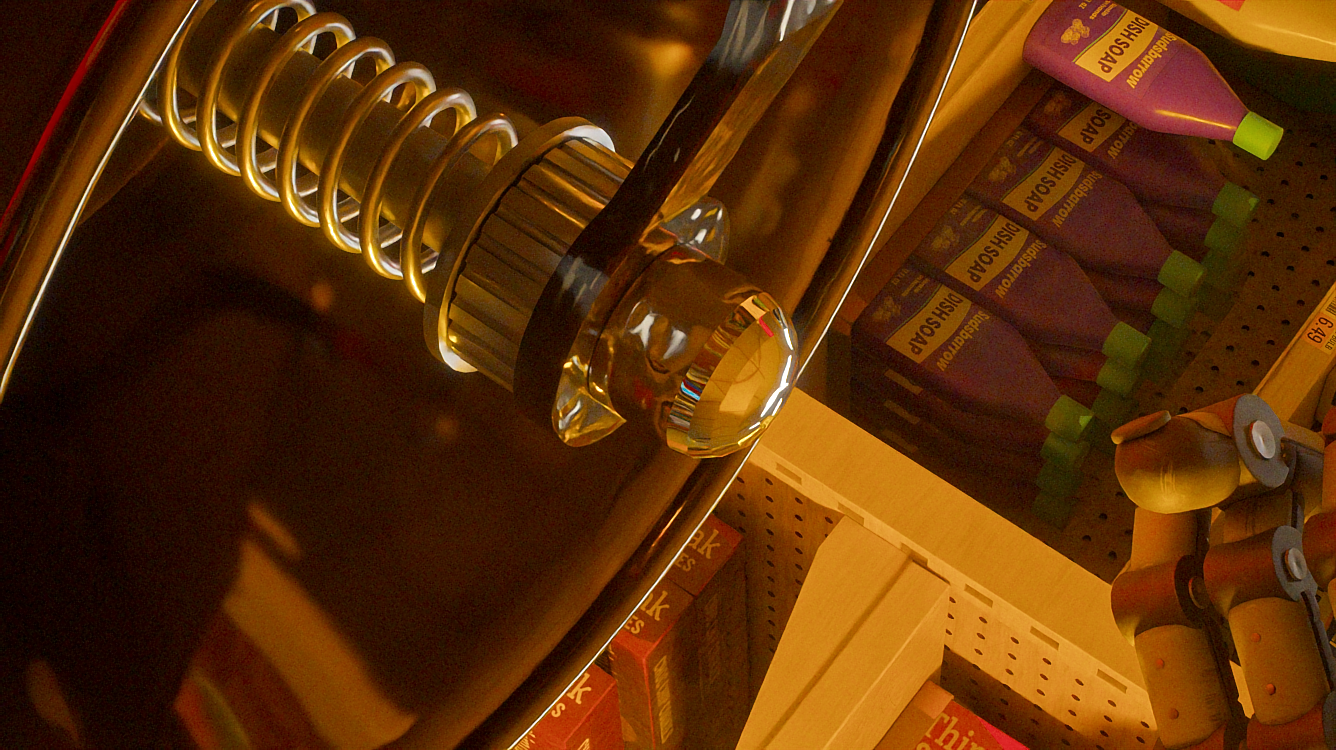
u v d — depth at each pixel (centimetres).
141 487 24.1
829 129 25.7
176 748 22.7
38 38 15.2
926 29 25.2
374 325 25.7
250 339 25.3
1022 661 176.8
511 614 25.5
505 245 19.5
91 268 25.0
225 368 25.1
